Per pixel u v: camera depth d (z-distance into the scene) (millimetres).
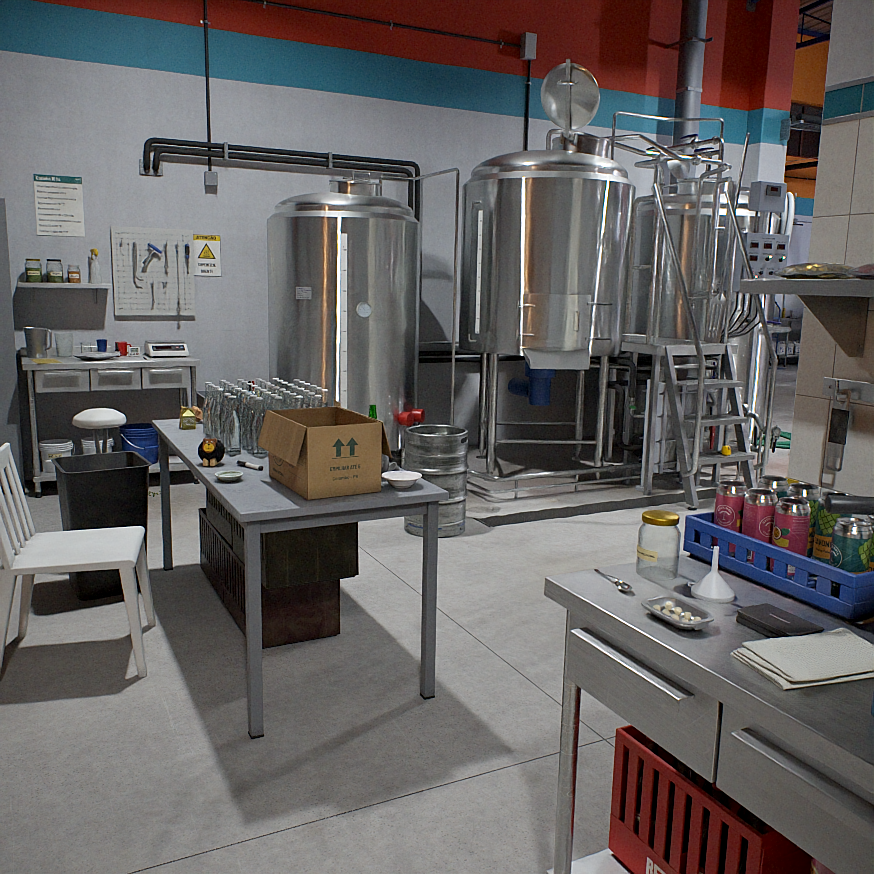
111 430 6107
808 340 1900
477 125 7018
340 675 3083
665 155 6425
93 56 5650
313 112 6381
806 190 16020
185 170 6036
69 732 2660
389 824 2243
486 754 2586
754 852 1465
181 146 5997
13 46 5433
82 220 5784
